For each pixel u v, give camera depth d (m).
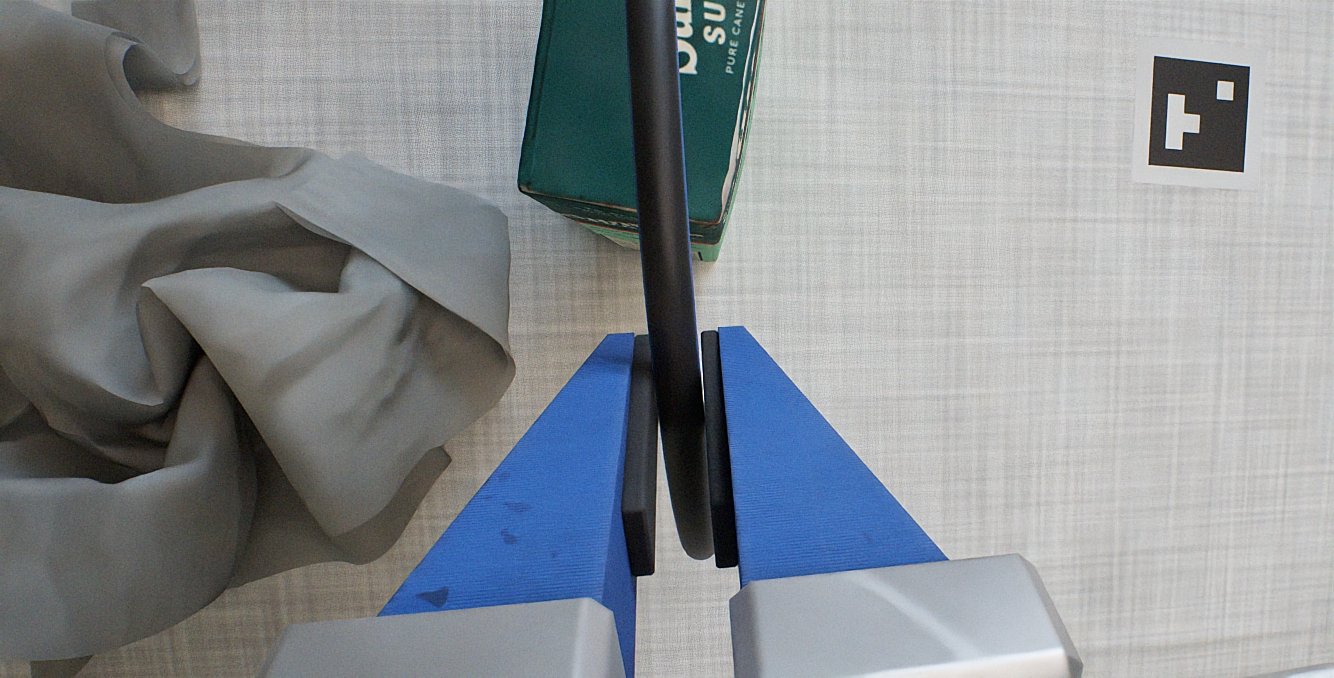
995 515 0.372
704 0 0.159
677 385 0.092
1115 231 0.364
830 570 0.062
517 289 0.326
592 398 0.085
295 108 0.303
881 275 0.349
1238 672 0.405
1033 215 0.357
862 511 0.068
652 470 0.085
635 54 0.084
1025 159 0.353
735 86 0.163
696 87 0.161
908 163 0.345
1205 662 0.401
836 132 0.339
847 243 0.345
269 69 0.300
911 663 0.051
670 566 0.350
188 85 0.296
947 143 0.347
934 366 0.358
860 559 0.063
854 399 0.354
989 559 0.059
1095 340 0.369
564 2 0.155
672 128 0.085
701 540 0.113
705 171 0.164
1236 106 0.366
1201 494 0.388
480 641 0.052
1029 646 0.053
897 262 0.350
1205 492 0.388
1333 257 0.384
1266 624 0.404
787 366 0.348
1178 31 0.357
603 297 0.332
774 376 0.089
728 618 0.358
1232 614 0.400
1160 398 0.378
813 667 0.051
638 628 0.352
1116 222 0.364
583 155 0.160
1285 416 0.390
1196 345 0.378
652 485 0.083
